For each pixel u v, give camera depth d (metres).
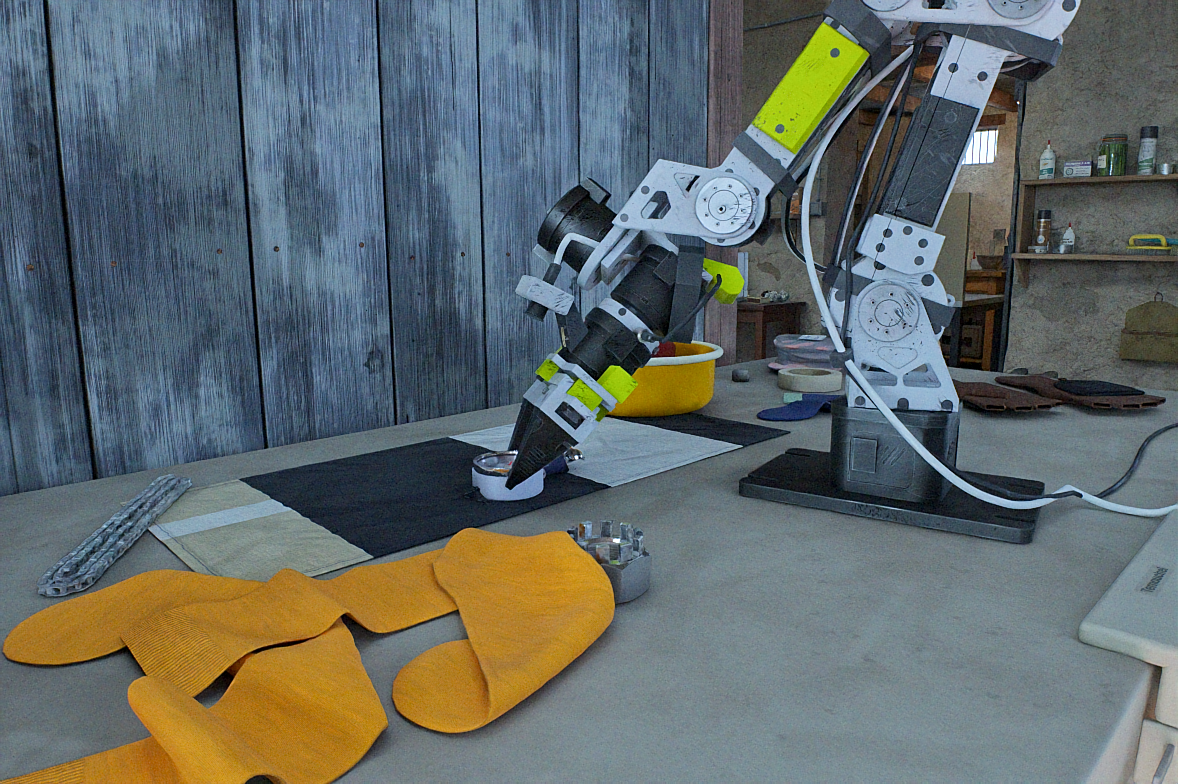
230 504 0.598
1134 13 3.129
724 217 0.574
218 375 0.819
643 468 0.693
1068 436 0.799
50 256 0.700
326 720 0.313
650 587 0.456
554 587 0.425
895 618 0.413
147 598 0.425
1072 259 3.438
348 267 0.906
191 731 0.273
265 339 0.850
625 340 0.600
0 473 0.694
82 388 0.750
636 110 1.197
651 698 0.343
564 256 0.637
